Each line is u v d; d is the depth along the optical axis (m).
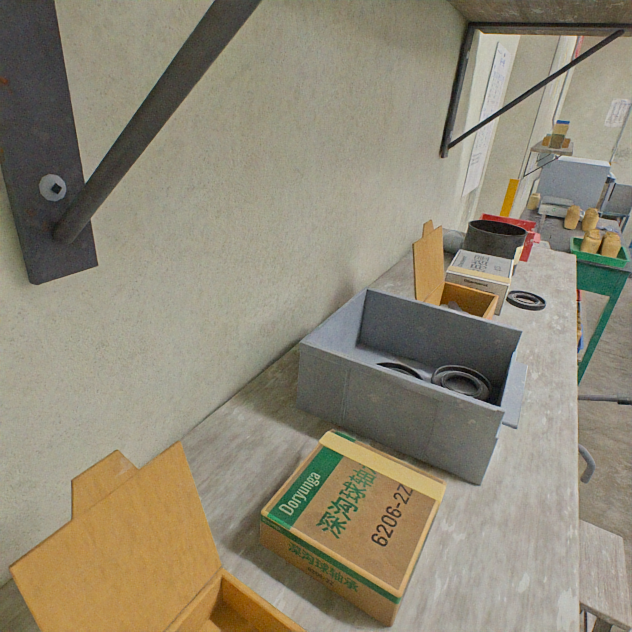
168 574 0.165
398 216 0.588
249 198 0.283
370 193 0.471
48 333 0.186
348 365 0.280
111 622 0.147
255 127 0.267
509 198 2.427
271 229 0.317
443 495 0.237
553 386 0.375
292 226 0.343
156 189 0.214
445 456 0.273
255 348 0.348
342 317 0.347
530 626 0.198
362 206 0.462
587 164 3.884
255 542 0.224
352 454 0.249
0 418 0.178
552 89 2.656
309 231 0.371
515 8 0.496
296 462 0.275
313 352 0.290
